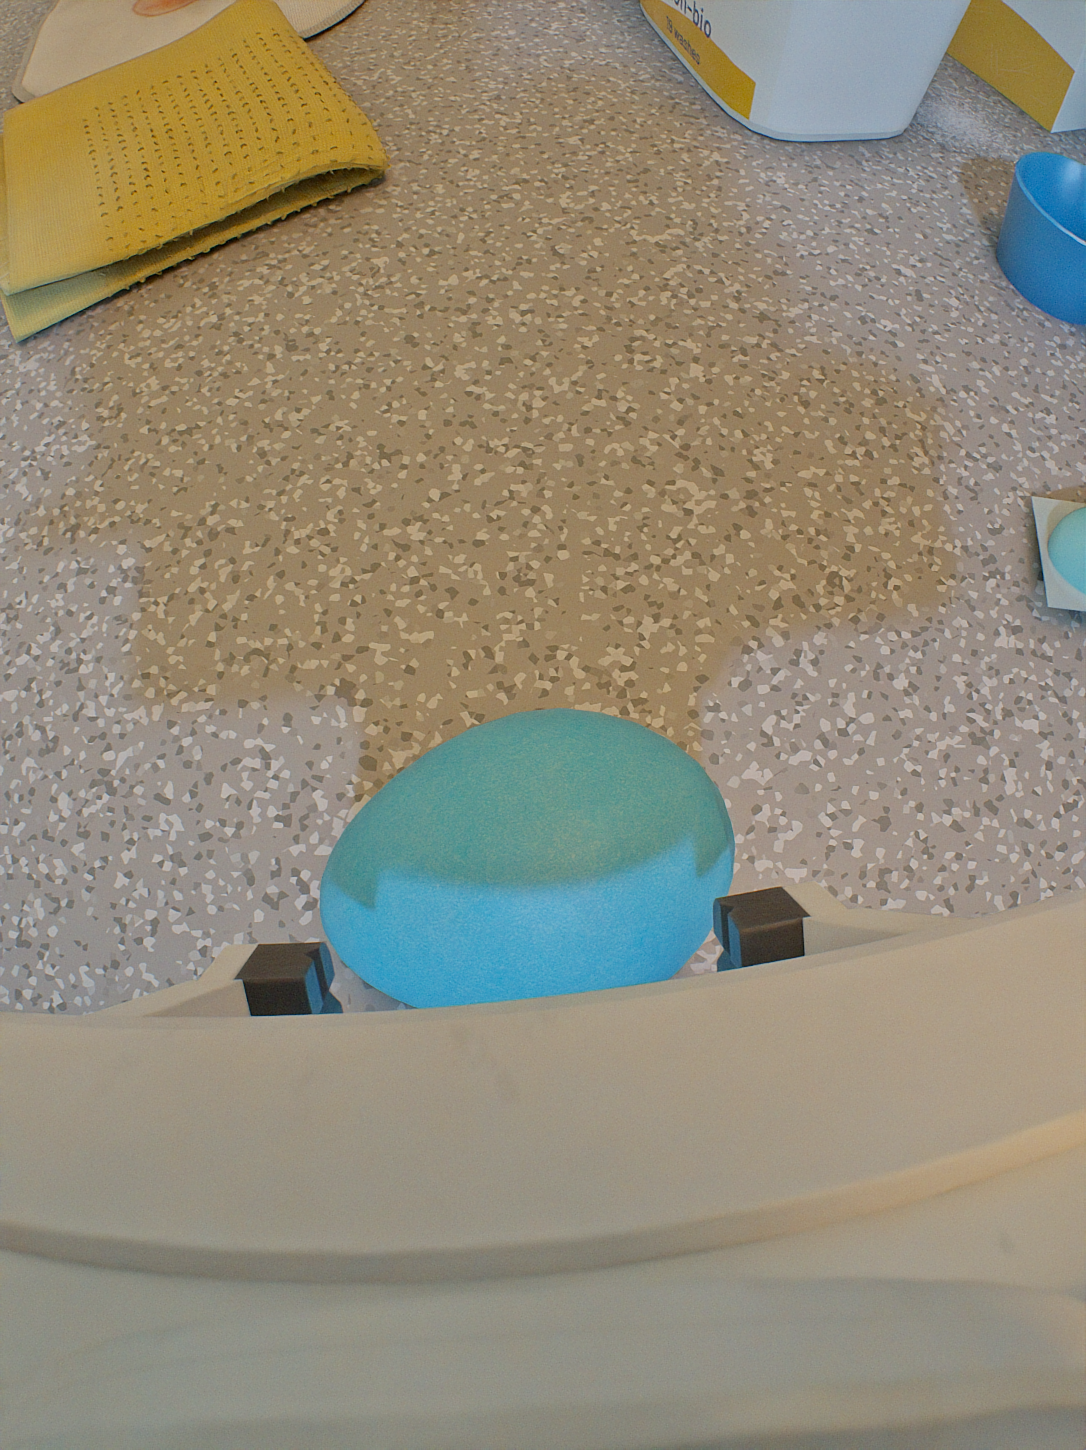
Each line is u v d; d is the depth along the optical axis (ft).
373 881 0.512
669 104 1.158
